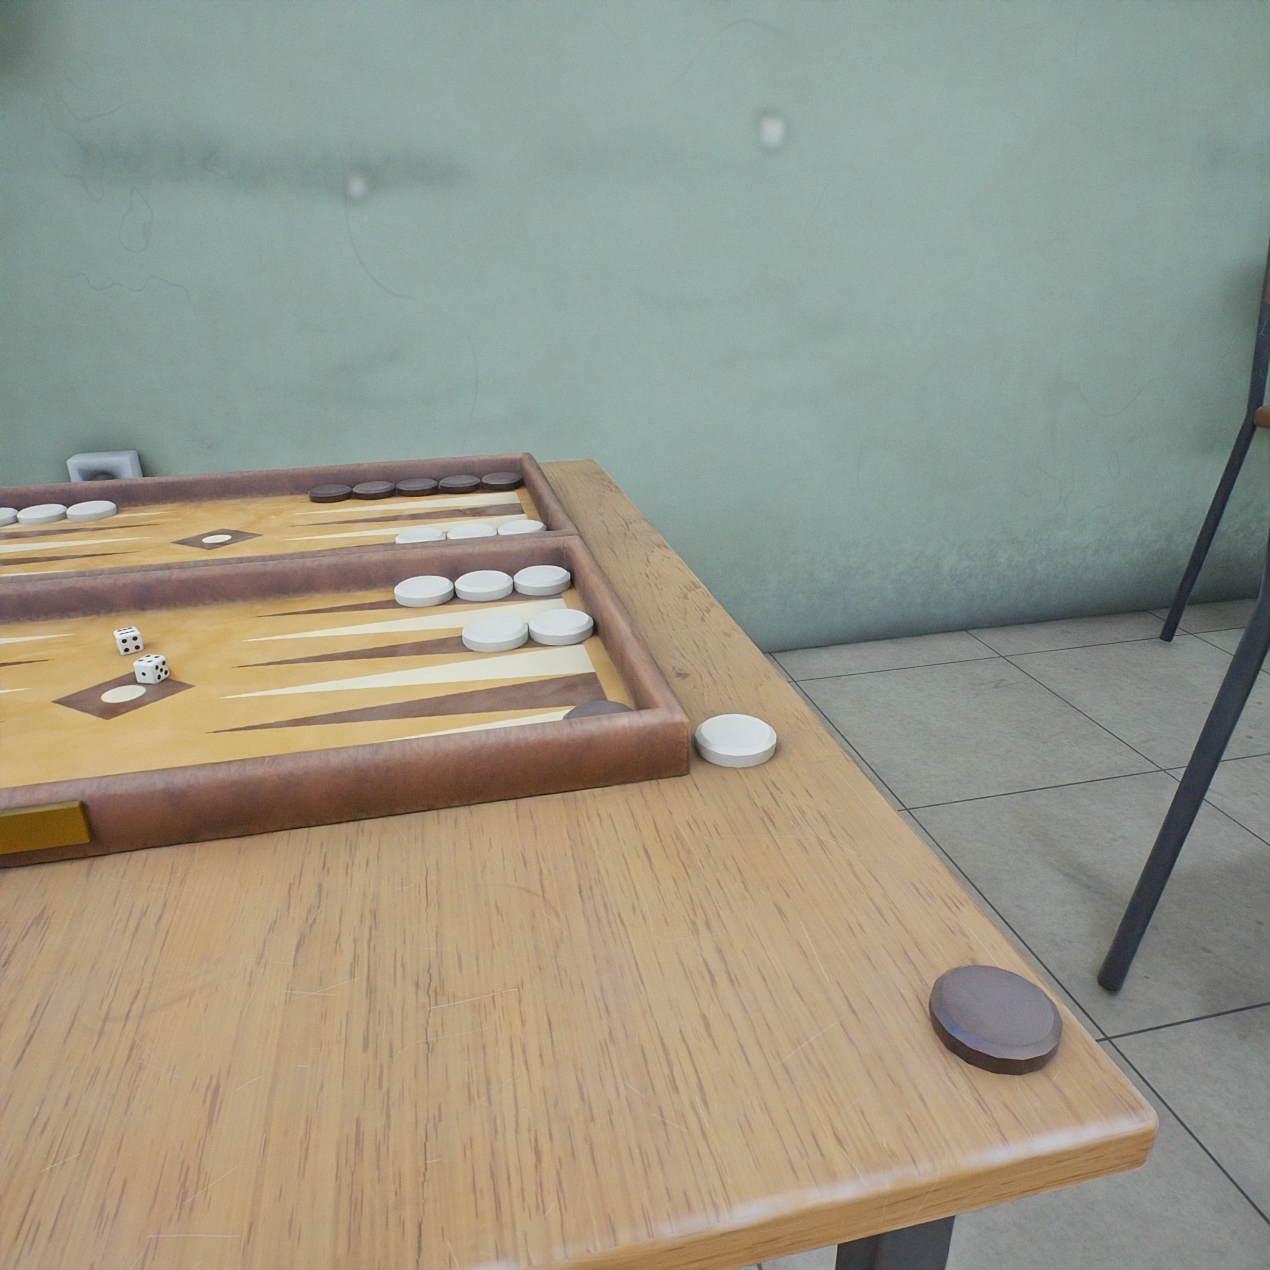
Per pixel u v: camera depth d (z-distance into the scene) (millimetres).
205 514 714
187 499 746
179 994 271
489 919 298
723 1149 222
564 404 1462
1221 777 1309
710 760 383
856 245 1465
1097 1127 226
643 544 649
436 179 1302
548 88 1288
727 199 1396
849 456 1603
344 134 1257
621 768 366
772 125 1366
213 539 654
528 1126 229
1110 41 1427
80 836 324
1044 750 1385
